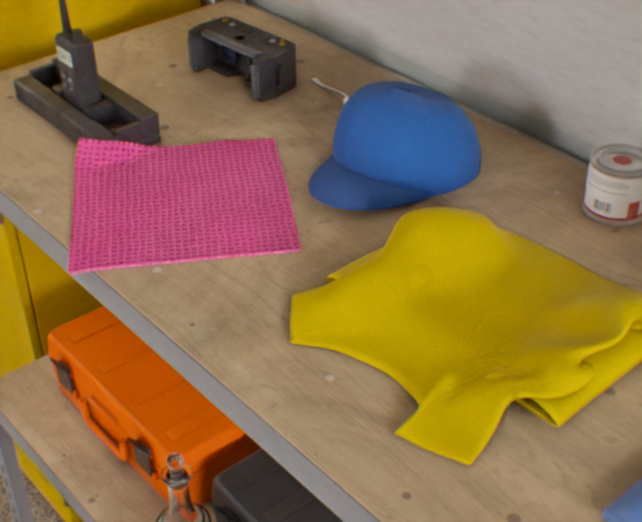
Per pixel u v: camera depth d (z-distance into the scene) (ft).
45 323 6.691
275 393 3.364
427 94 4.341
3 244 6.309
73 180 4.438
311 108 4.920
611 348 3.384
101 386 5.511
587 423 3.232
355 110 4.260
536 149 4.578
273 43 4.997
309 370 3.450
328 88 5.029
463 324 3.563
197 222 4.148
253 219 4.158
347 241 4.041
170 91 5.087
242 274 3.881
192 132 4.755
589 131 4.461
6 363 7.370
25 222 4.294
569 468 3.085
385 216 4.175
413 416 3.213
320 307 3.624
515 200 4.253
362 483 3.052
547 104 4.584
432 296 3.691
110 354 5.711
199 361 3.497
